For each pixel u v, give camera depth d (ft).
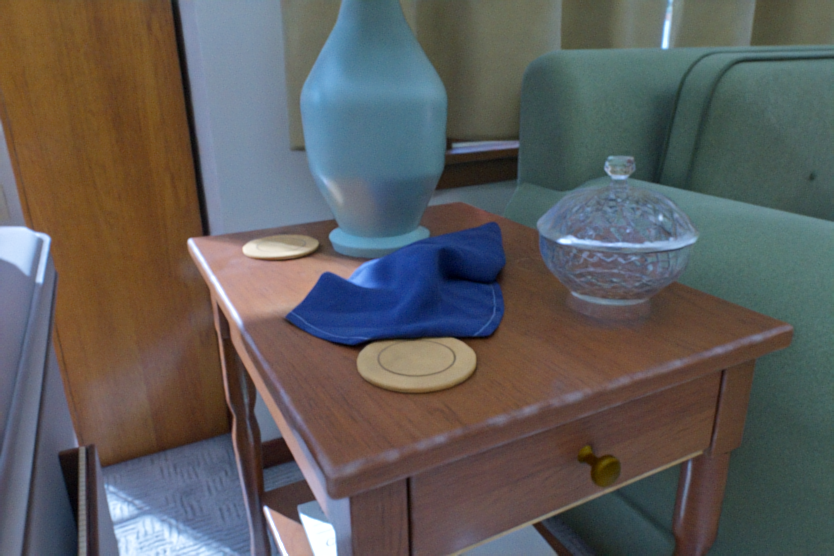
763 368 2.266
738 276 2.356
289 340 1.772
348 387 1.515
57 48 3.489
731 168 3.259
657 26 4.288
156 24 3.675
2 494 1.057
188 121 4.246
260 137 3.625
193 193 4.049
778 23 4.951
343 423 1.368
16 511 1.142
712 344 1.699
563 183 3.320
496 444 1.388
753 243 2.389
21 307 1.829
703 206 2.705
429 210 3.205
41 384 1.714
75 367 4.030
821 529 2.276
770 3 4.956
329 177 2.348
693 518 2.042
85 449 2.414
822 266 2.153
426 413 1.400
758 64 3.126
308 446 1.317
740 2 4.468
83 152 3.696
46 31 3.443
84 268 3.883
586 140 3.240
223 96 3.468
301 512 2.942
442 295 2.001
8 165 6.408
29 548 1.151
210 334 4.378
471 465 1.461
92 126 3.678
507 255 2.474
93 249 3.874
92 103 3.644
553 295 2.060
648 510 3.074
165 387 4.342
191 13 3.417
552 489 1.622
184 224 4.080
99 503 2.174
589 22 4.189
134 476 4.213
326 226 2.943
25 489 1.253
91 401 4.139
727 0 4.445
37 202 3.663
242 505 3.921
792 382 2.176
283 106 3.634
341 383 1.534
